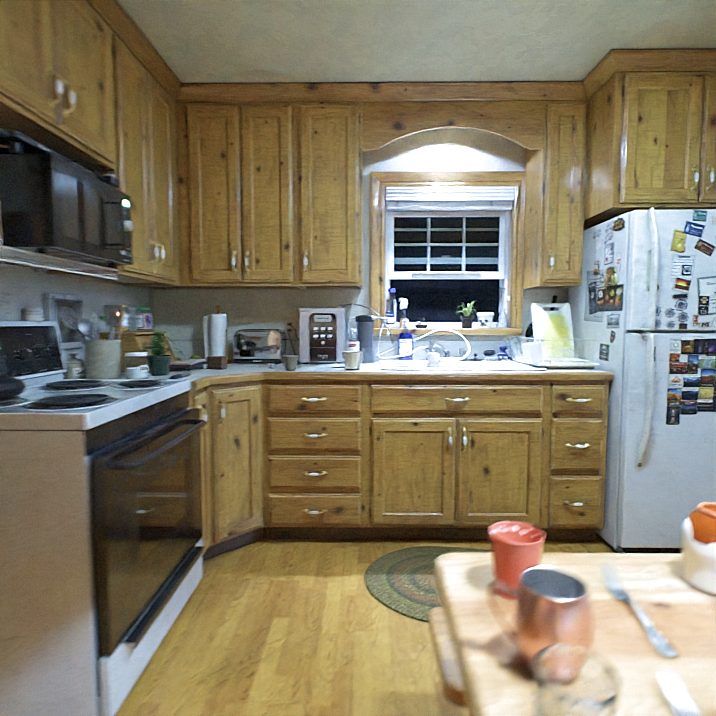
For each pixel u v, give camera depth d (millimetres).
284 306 3021
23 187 1495
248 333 2824
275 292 3016
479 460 2448
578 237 2647
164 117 2466
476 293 3133
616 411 2386
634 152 2321
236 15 2011
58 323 2059
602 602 717
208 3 1935
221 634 1793
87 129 1768
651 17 2023
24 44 1453
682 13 1997
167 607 1716
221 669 1613
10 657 1323
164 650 1706
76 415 1273
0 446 1281
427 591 2065
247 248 2671
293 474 2455
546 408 2436
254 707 1454
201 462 2126
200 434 2041
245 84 2574
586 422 2419
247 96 2614
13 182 1494
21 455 1282
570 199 2638
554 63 2384
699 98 2299
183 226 2686
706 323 2248
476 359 2906
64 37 1633
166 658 1666
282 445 2445
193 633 1799
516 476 2452
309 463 2450
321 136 2631
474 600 722
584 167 2639
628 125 2312
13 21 1408
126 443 1440
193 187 2650
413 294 3138
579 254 2659
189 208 2666
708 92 2297
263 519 2493
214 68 2432
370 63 2385
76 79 1715
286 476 2456
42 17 1521
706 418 2286
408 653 1691
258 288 3009
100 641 1321
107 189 1810
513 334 2974
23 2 1449
